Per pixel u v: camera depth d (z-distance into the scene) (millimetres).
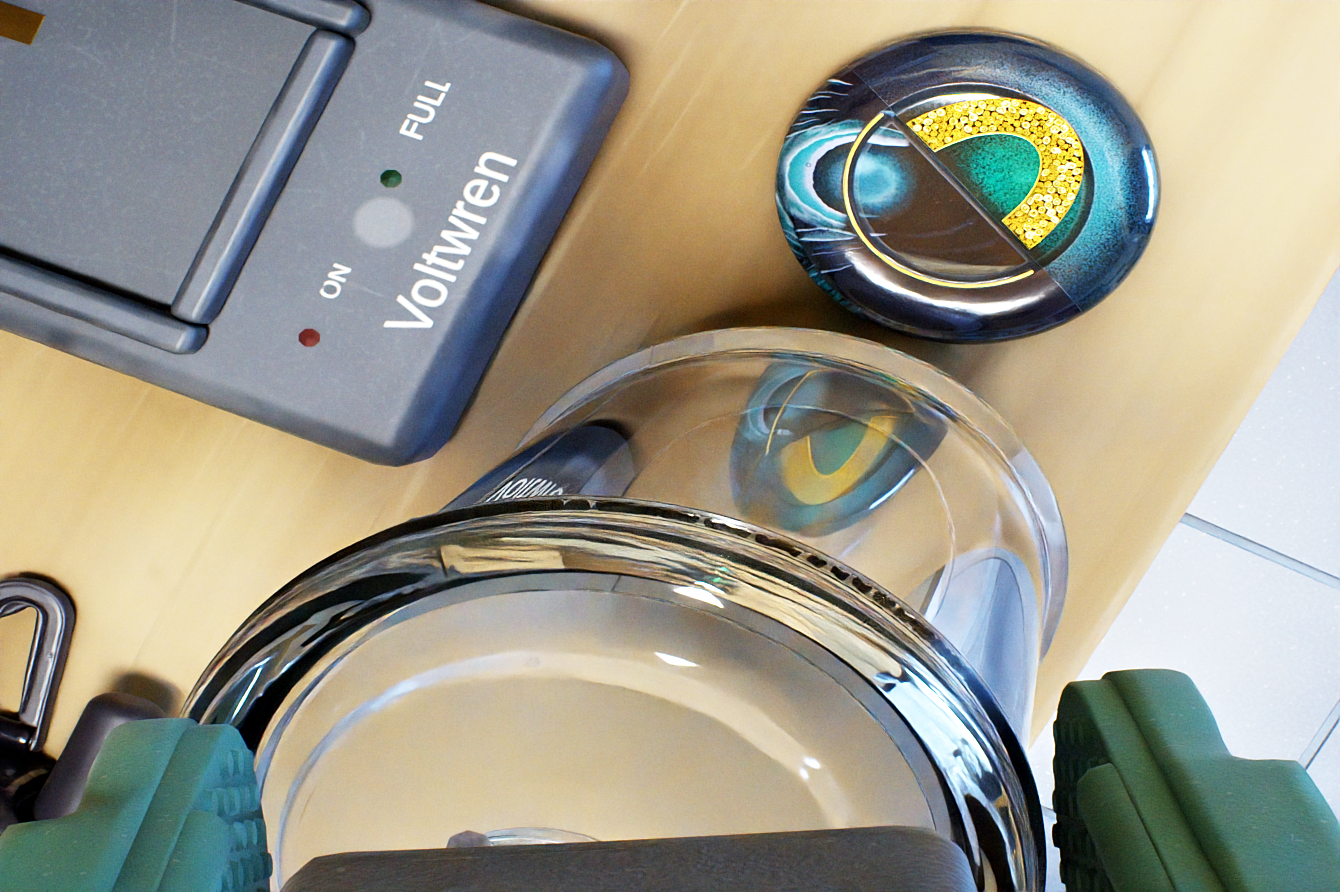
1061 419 375
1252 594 1216
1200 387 373
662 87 377
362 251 349
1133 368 374
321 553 385
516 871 105
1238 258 372
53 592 382
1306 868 159
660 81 376
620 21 376
